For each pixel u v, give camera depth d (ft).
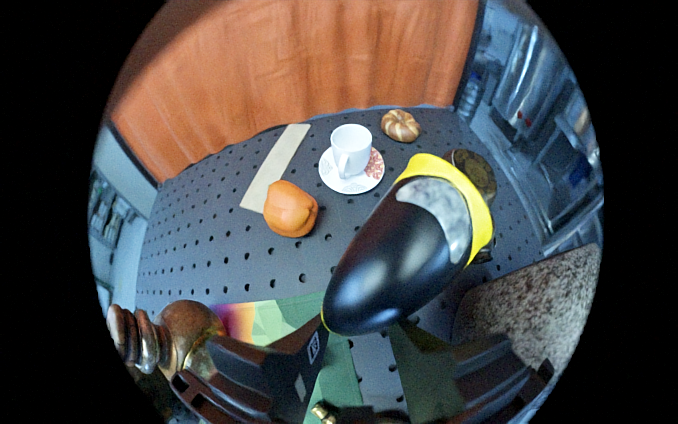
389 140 1.229
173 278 0.725
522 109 3.905
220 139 1.262
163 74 0.498
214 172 1.178
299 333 0.235
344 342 0.624
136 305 0.526
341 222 0.912
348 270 0.267
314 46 0.927
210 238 0.889
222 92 0.914
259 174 1.095
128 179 0.822
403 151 1.167
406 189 0.282
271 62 0.917
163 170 1.119
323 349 0.279
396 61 1.130
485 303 0.315
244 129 1.263
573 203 1.693
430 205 0.251
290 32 0.765
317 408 0.421
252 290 0.740
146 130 0.678
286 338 0.215
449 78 1.246
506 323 0.215
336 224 0.907
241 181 1.095
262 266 0.802
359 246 0.276
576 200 1.542
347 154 0.836
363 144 1.001
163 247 0.835
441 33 0.884
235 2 0.440
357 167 0.917
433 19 0.760
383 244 0.255
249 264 0.806
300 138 1.256
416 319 0.691
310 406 0.467
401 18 0.799
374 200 0.971
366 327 0.238
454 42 0.918
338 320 0.252
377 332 0.647
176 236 0.886
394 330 0.276
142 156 0.834
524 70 2.778
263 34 0.724
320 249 0.844
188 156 1.213
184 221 0.950
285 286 0.756
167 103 0.691
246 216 0.950
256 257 0.826
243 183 1.084
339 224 0.907
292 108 1.274
